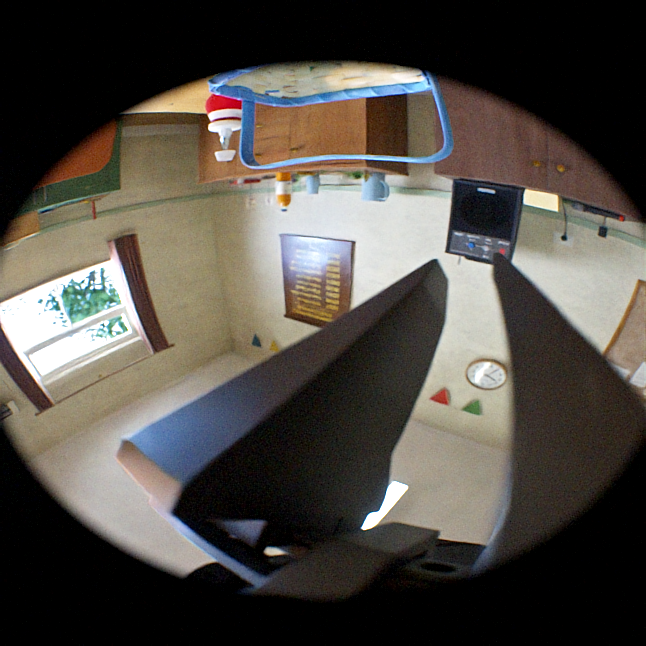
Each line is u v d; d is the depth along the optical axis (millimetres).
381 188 1385
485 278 1525
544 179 720
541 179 727
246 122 218
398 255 1767
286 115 1068
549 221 1121
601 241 985
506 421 1884
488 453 2096
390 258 1810
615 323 1130
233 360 3417
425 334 64
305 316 2510
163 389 2841
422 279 60
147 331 2371
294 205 1968
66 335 1832
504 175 806
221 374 3160
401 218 1611
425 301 62
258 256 2466
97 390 2185
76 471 1636
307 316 2496
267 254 2393
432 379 2133
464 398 2047
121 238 1839
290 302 2521
